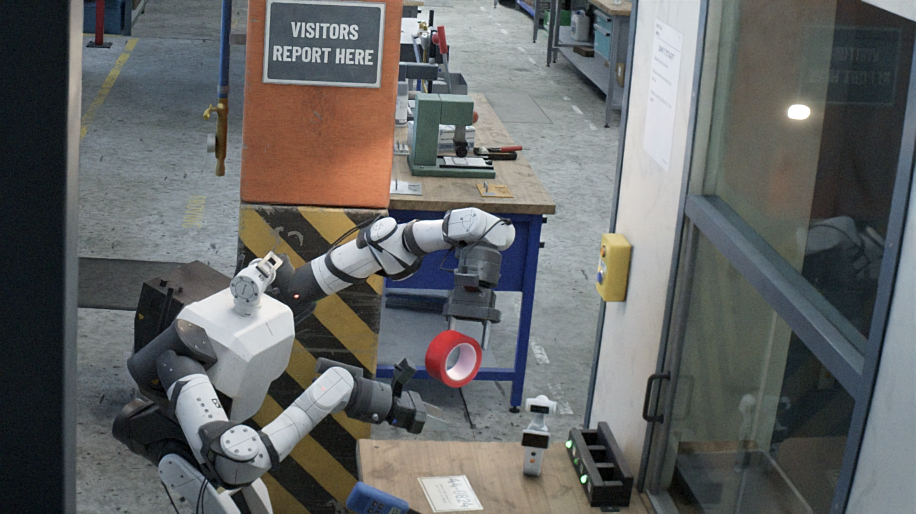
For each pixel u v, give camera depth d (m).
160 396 2.756
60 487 0.889
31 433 0.883
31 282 0.866
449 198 4.985
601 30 10.007
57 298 0.867
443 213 4.988
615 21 9.761
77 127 0.893
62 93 0.846
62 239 0.861
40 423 0.881
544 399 2.786
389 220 3.007
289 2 3.517
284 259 3.079
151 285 2.929
